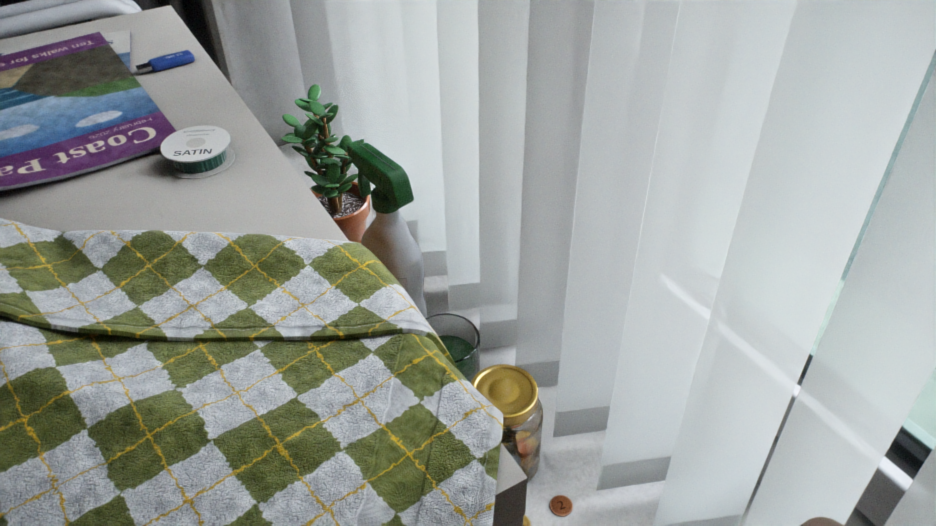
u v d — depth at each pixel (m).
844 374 0.474
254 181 0.638
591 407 0.815
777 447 0.517
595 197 0.630
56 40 0.842
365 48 0.971
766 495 0.557
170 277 0.532
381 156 0.845
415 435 0.435
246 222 0.595
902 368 0.479
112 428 0.437
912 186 0.379
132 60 0.813
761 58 0.485
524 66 0.703
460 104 0.799
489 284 0.874
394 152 0.993
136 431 0.435
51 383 0.449
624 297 0.713
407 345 0.483
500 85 0.711
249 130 0.701
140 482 0.413
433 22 0.812
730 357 0.562
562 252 0.762
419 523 0.393
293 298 0.518
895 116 0.441
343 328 0.493
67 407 0.441
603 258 0.677
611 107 0.576
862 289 0.424
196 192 0.627
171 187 0.632
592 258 0.675
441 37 0.748
